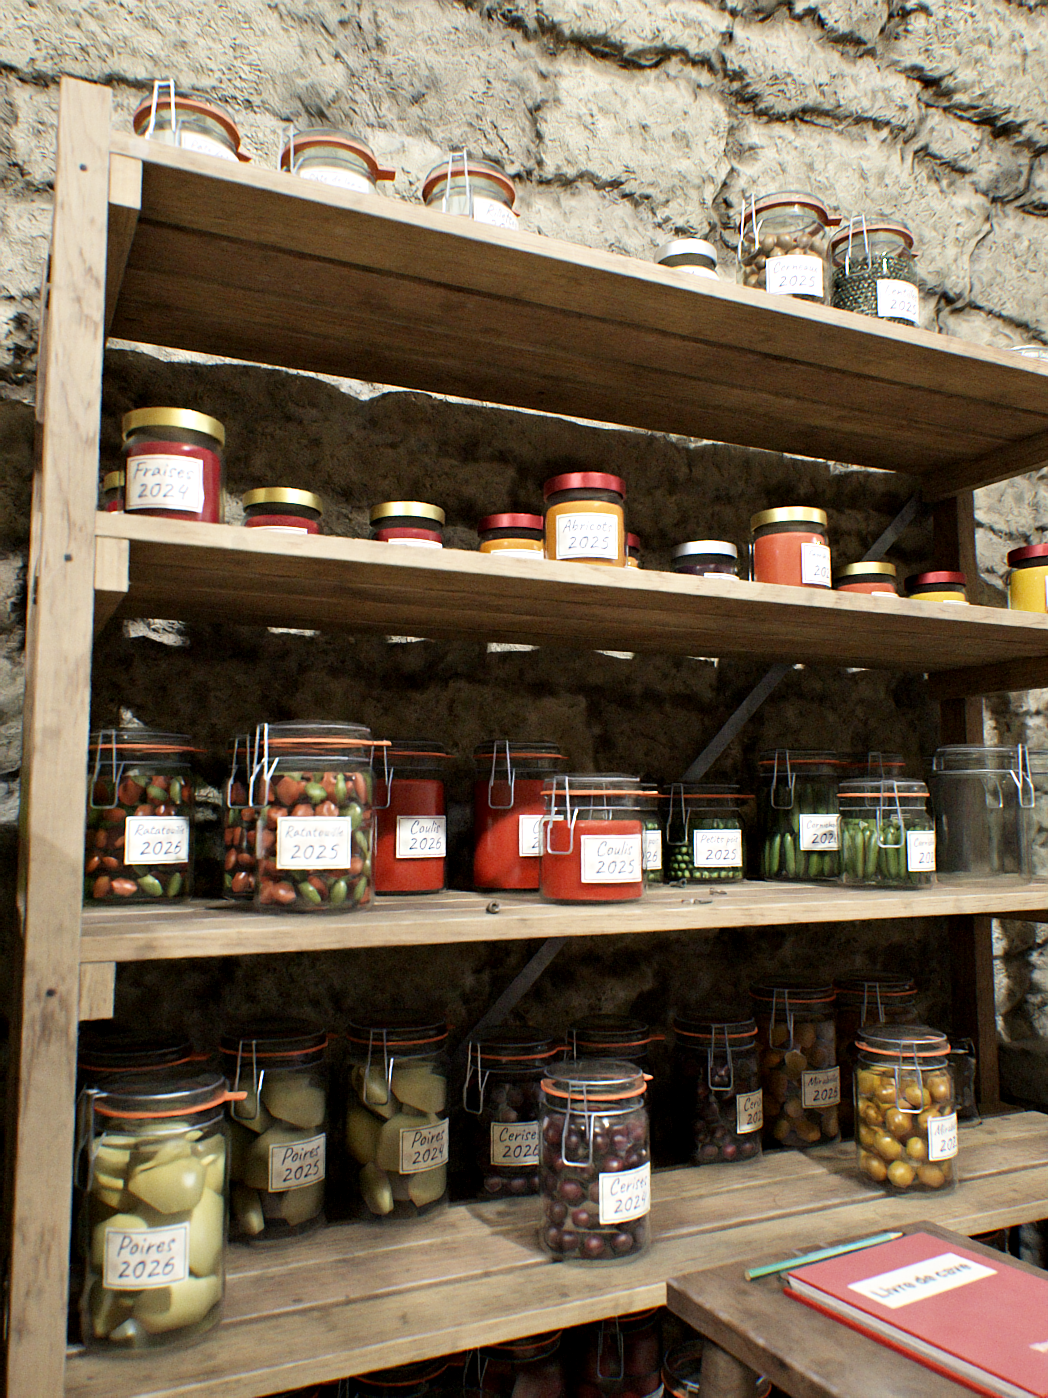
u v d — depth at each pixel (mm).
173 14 1095
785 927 1426
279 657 1185
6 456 1077
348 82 1208
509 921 871
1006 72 1459
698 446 1438
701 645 1291
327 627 1146
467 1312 848
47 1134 717
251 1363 770
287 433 1192
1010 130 1526
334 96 1189
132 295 1011
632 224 1367
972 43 1416
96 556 763
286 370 1201
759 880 1313
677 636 1208
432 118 1229
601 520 1000
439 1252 963
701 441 1439
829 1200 1091
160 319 1060
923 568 1576
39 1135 715
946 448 1442
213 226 891
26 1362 700
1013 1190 1119
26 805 993
